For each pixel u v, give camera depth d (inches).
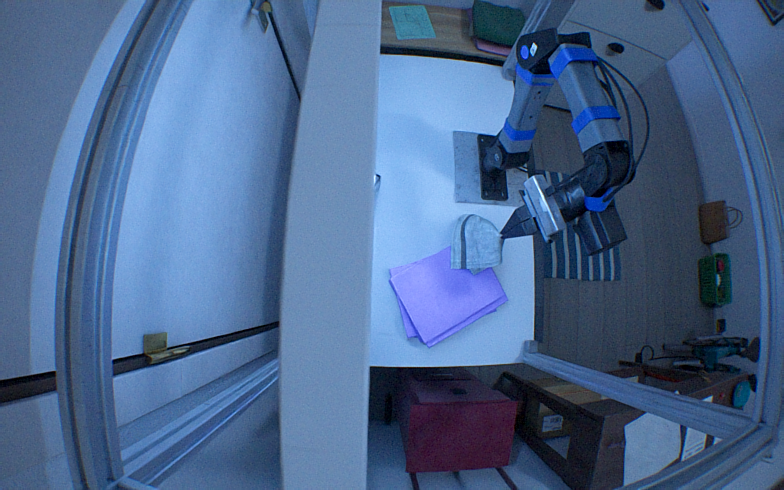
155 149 14.87
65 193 8.93
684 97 64.71
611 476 23.08
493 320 29.15
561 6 37.28
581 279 57.87
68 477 7.16
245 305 30.32
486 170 30.24
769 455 15.20
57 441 6.97
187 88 16.87
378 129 32.09
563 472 29.01
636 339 55.97
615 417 24.25
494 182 30.64
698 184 62.73
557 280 58.00
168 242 17.12
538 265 30.15
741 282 48.19
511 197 30.67
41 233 7.83
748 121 6.54
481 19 42.57
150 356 14.32
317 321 4.56
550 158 62.19
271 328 38.51
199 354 19.91
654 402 11.71
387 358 28.52
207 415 10.99
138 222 14.11
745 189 46.83
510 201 30.60
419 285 27.82
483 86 33.28
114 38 9.65
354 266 4.69
